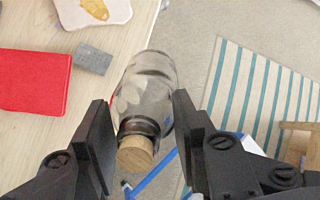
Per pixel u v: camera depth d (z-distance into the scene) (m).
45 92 0.265
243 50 1.234
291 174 0.052
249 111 1.210
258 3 1.296
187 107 0.085
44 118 0.279
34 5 0.286
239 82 1.210
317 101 1.341
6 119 0.267
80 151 0.072
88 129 0.077
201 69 1.171
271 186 0.052
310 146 0.957
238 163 0.056
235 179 0.050
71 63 0.290
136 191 0.853
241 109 1.200
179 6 1.176
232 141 0.068
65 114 0.286
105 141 0.091
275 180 0.053
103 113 0.095
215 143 0.067
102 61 0.290
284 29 1.325
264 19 1.293
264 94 1.241
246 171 0.052
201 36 1.187
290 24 1.343
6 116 0.268
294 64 1.317
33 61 0.264
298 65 1.325
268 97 1.245
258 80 1.239
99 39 0.303
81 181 0.067
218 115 1.167
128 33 0.312
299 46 1.343
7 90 0.254
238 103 1.198
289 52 1.316
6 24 0.276
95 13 0.295
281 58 1.295
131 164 0.087
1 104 0.251
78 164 0.071
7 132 0.266
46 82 0.266
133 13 0.316
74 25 0.288
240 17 1.253
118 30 0.310
